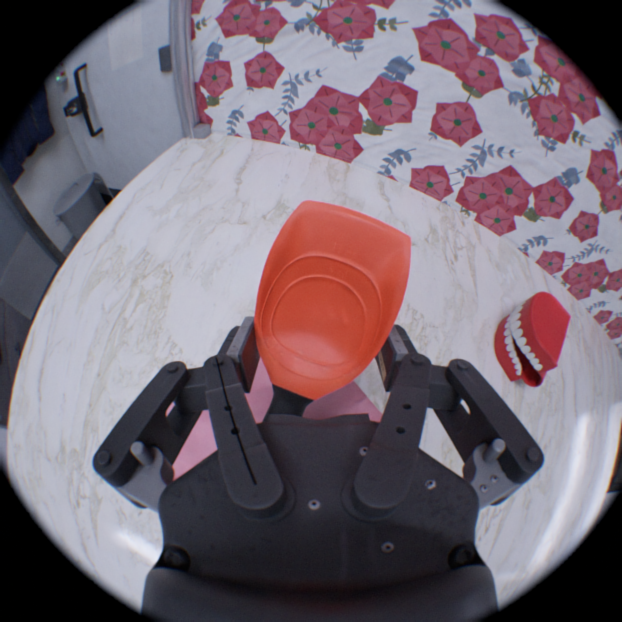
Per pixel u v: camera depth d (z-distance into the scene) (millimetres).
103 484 145
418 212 354
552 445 213
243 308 256
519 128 193
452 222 359
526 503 174
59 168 762
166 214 300
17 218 570
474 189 324
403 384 74
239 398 68
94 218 1057
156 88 434
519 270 343
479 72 156
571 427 226
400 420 60
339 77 250
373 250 106
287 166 365
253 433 57
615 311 276
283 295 123
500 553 137
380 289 111
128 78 370
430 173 341
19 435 112
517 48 83
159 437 65
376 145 338
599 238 216
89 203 960
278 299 123
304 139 372
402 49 177
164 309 244
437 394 87
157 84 420
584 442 210
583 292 326
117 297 241
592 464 182
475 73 161
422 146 306
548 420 232
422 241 328
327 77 255
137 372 211
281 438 62
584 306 348
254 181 341
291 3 136
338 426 67
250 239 294
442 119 251
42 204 748
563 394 252
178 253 275
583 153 140
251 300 261
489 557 137
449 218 362
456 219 364
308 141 374
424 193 379
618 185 114
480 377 79
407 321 272
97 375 199
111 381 201
